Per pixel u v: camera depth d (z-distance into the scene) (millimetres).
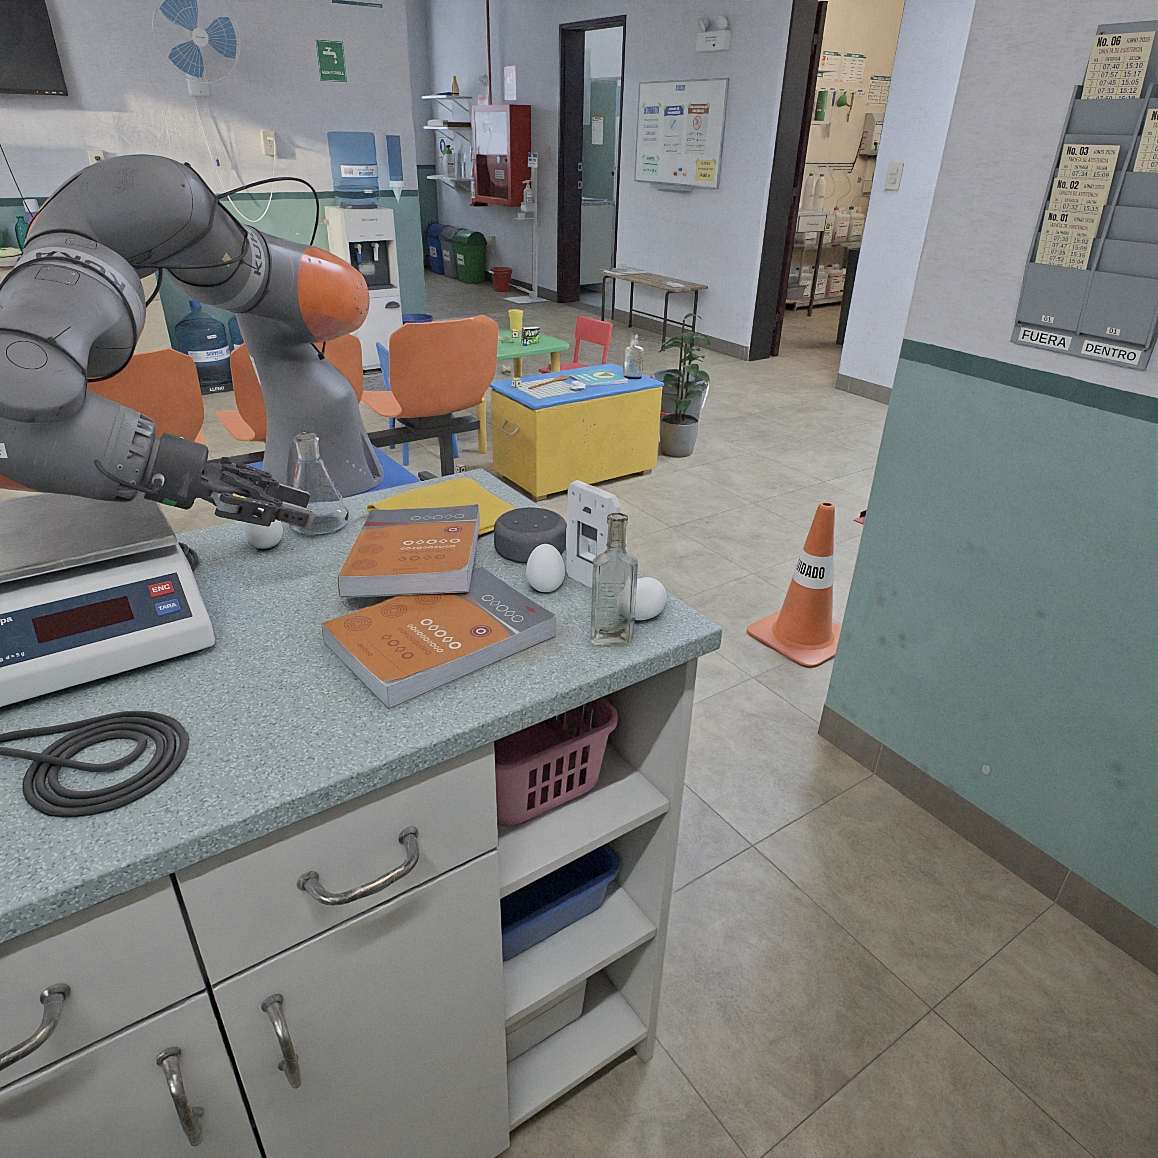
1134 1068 1389
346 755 730
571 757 1153
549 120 6802
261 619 927
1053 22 1281
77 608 812
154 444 844
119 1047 702
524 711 801
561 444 3376
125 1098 730
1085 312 1332
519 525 1060
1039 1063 1394
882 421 4515
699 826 1855
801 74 4871
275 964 766
